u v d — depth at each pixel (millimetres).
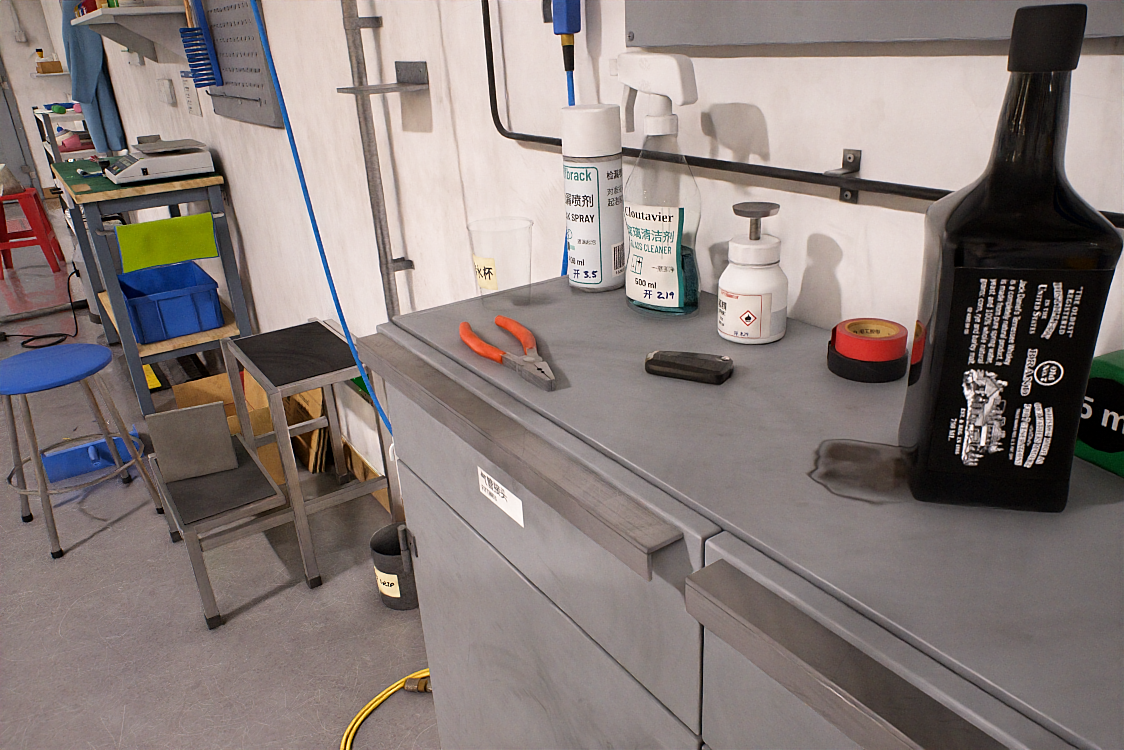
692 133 860
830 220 743
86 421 2823
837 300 760
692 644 507
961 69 608
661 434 584
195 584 1930
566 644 664
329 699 1571
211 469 1908
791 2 691
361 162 1680
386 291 1598
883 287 715
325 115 1785
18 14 6809
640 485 526
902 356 646
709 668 499
